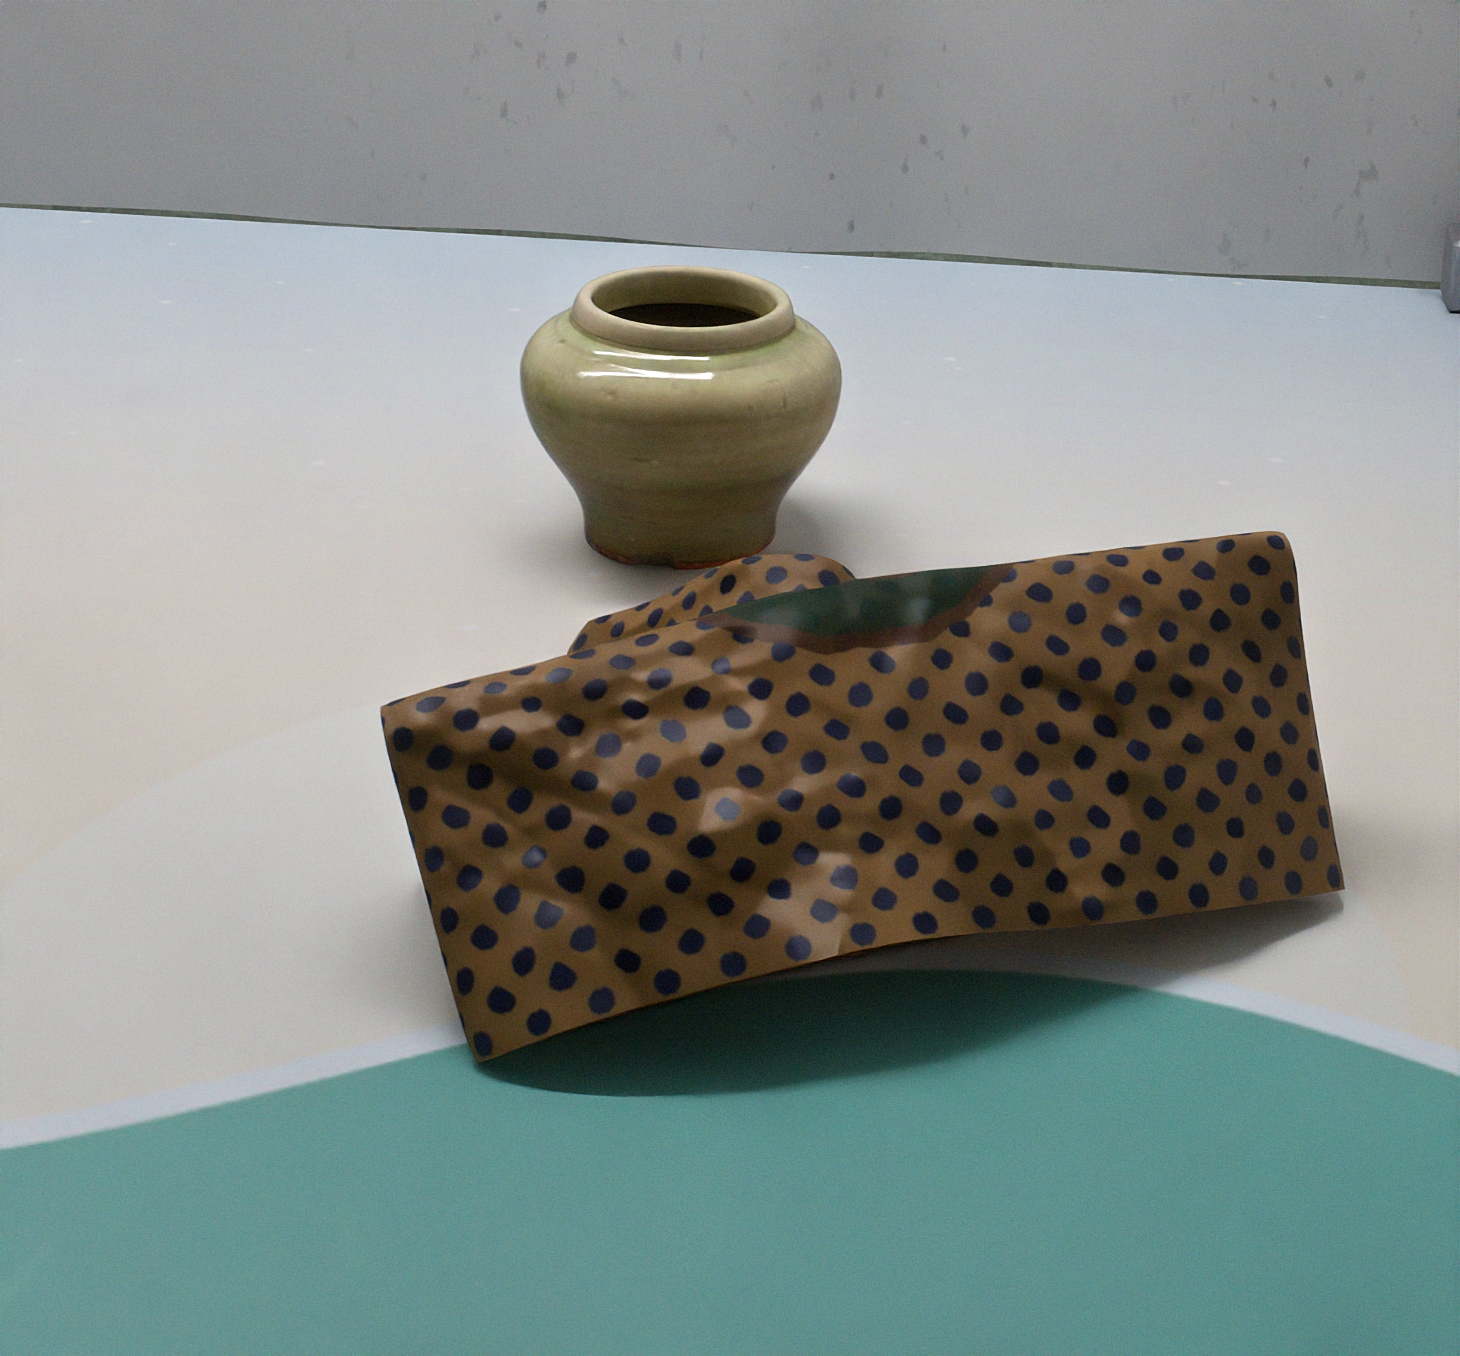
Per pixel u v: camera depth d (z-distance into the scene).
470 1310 0.410
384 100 0.946
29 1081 0.459
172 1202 0.430
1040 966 0.516
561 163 0.958
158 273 0.892
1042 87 0.950
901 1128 0.463
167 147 0.955
